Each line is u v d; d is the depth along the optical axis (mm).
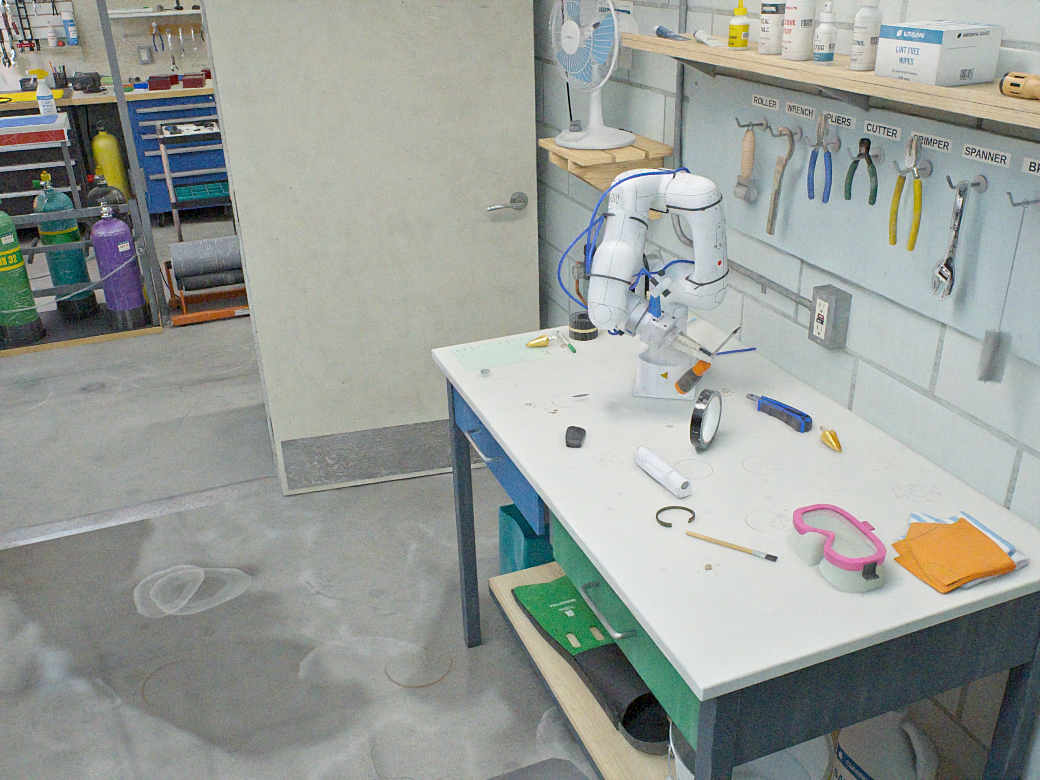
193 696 2531
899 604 1399
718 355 2226
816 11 1841
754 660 1301
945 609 1388
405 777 2268
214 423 3957
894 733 1748
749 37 2052
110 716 2474
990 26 1400
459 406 2291
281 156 2920
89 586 2977
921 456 1782
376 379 3305
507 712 2448
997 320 1548
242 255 3123
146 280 4780
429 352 3309
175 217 5246
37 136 4405
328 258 3087
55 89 6471
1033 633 1524
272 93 2838
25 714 2489
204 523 3281
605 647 2295
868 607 1395
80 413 4077
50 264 4873
